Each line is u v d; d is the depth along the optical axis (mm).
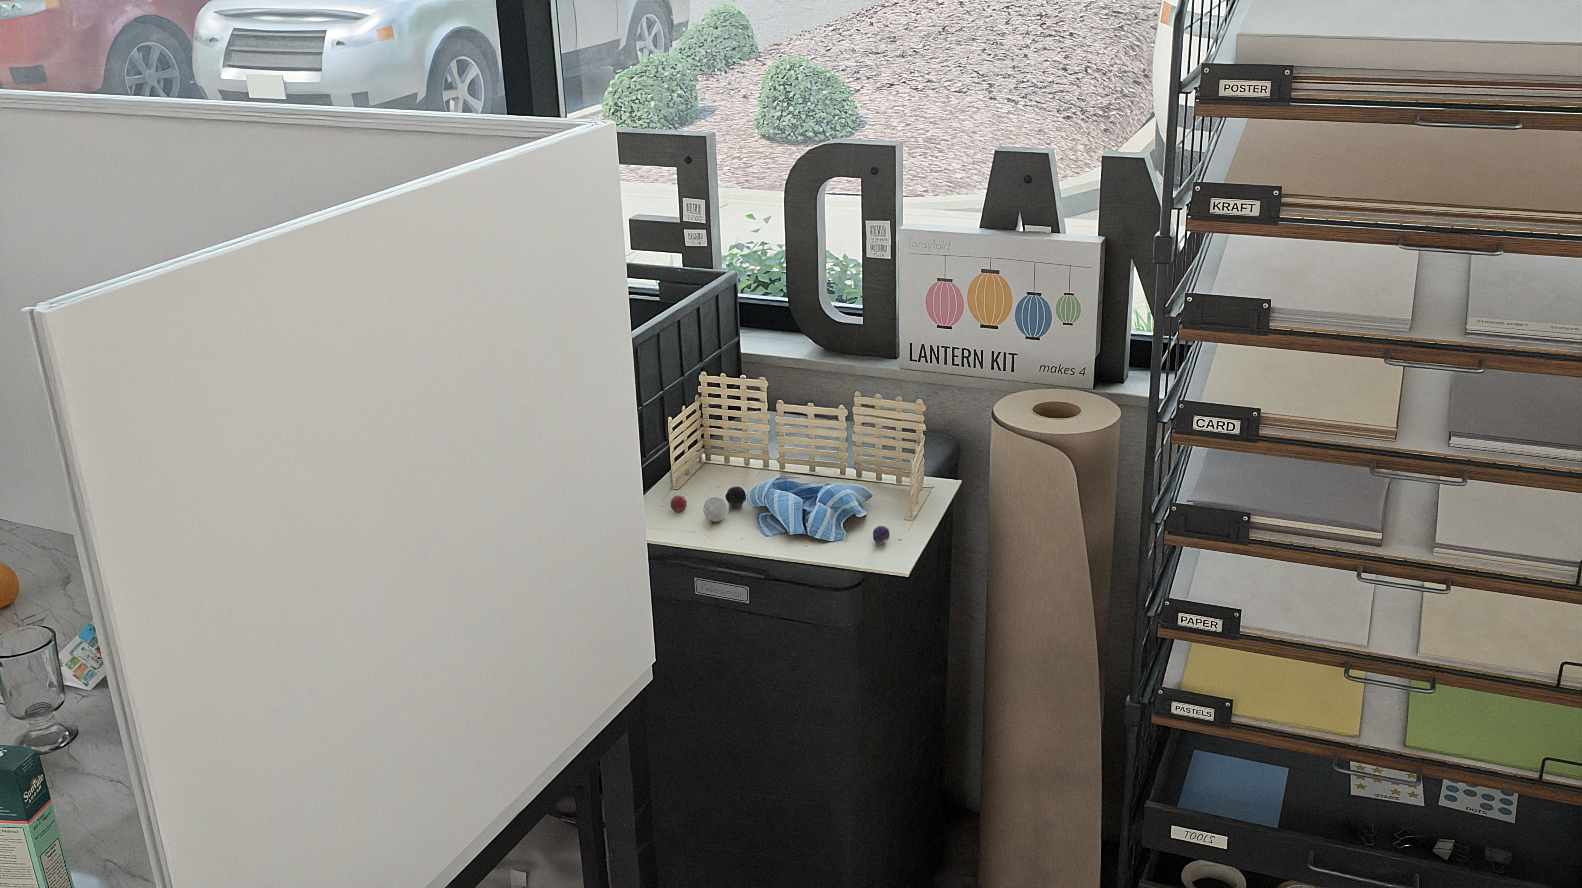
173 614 1147
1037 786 2289
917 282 2479
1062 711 2217
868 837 2235
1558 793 1804
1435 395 1806
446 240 1400
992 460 2160
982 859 2443
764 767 2172
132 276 1093
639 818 1962
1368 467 1754
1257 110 1660
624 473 1772
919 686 2388
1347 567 1808
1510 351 1642
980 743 2777
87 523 1070
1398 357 1695
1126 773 2037
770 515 2122
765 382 2240
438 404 1421
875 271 2550
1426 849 2027
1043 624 2174
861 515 2080
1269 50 1655
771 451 2374
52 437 1052
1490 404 1744
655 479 2306
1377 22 1633
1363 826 2055
